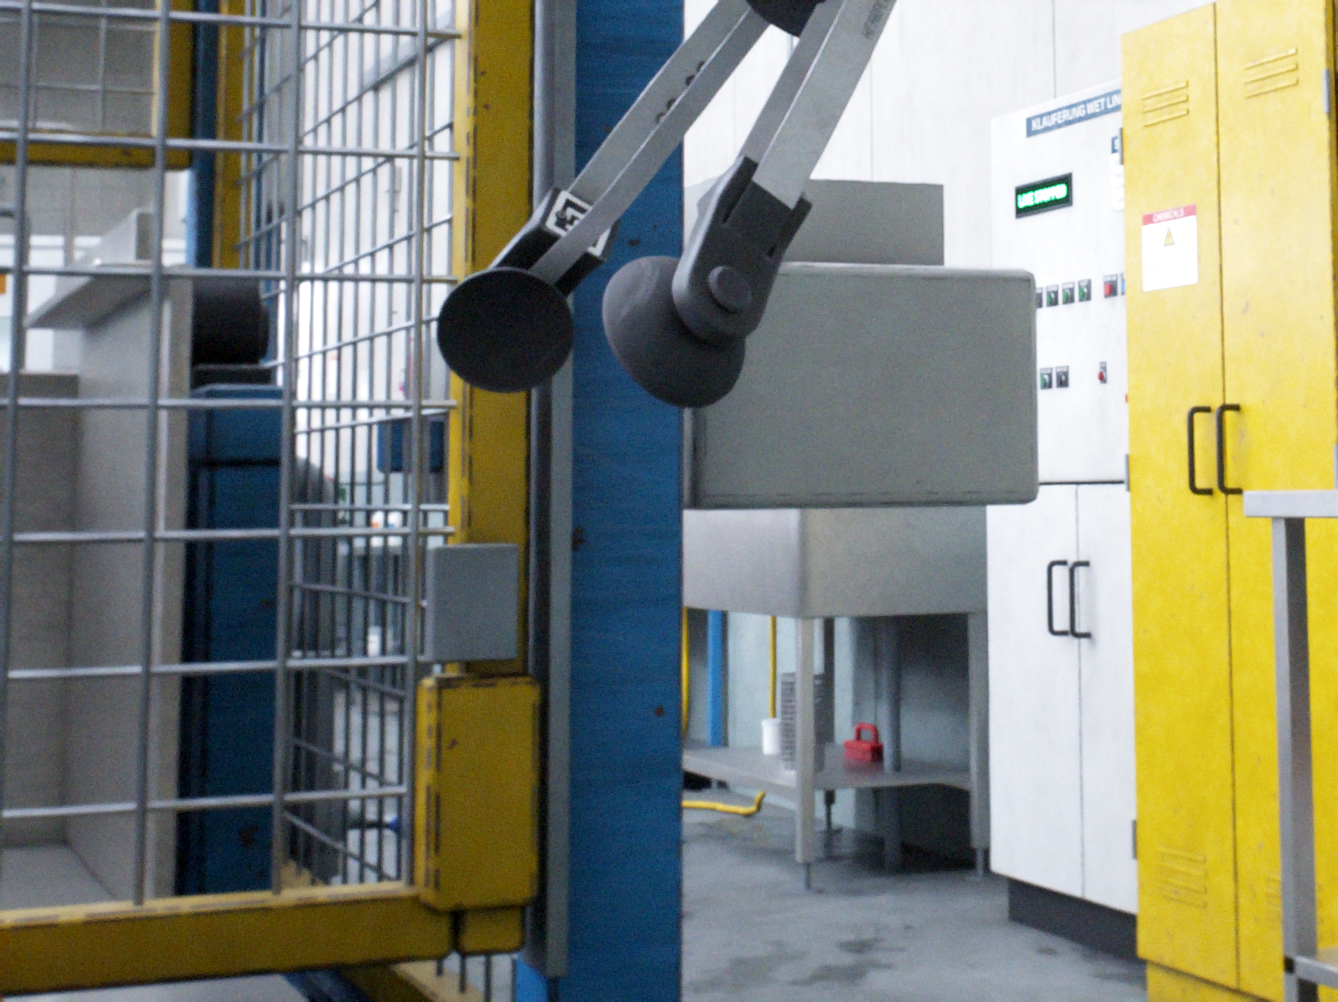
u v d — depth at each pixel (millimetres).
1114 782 5035
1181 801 4509
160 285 895
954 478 1075
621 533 957
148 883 1061
